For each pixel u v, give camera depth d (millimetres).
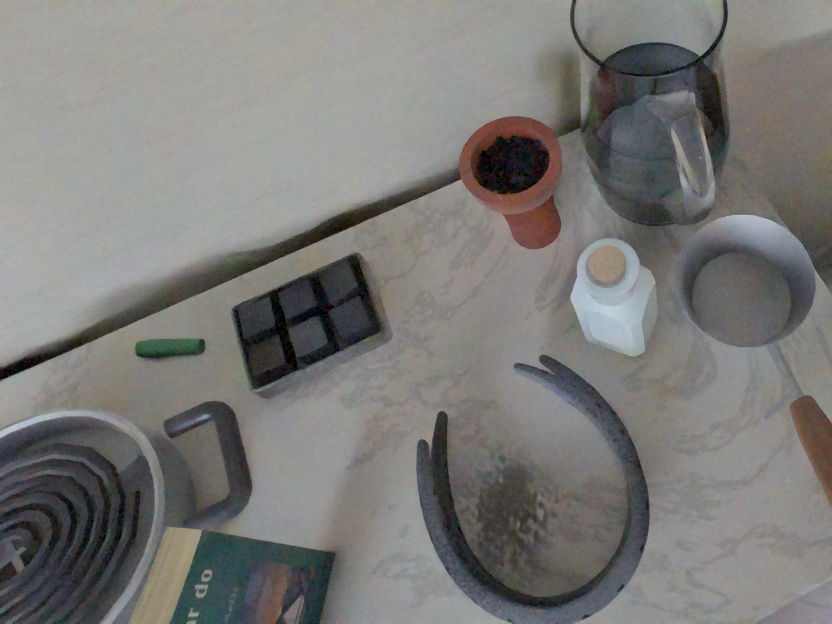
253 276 650
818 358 601
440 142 671
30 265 561
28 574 498
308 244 700
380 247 659
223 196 600
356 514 558
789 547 538
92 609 506
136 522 508
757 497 555
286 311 604
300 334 594
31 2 411
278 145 584
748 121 907
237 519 558
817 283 630
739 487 558
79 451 529
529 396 595
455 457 575
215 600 406
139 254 606
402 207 677
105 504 513
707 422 581
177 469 543
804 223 1295
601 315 539
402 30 550
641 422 583
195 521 510
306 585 503
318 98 565
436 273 646
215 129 542
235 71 511
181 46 476
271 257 690
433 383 602
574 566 537
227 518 514
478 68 618
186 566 384
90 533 507
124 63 466
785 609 1252
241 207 619
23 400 606
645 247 650
